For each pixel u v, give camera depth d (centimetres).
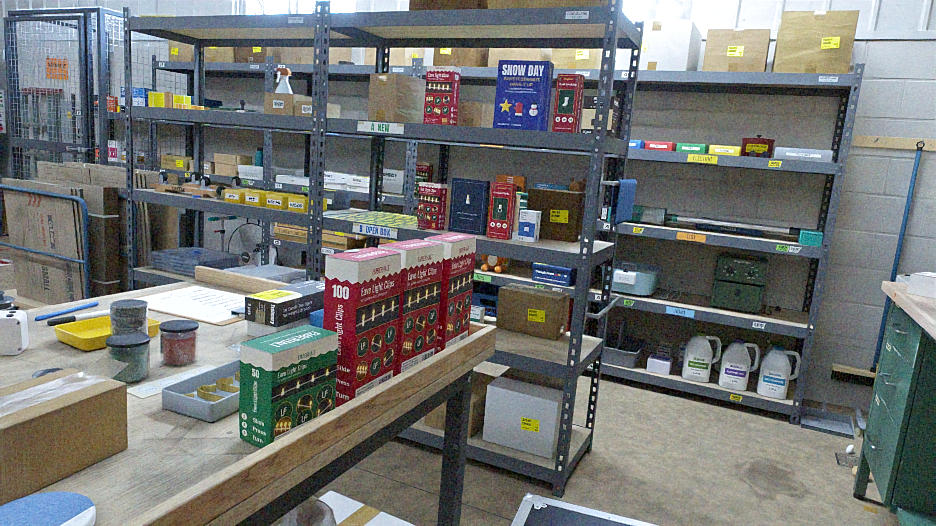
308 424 80.0
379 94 260.2
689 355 347.5
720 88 359.8
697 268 380.4
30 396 70.7
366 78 461.0
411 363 110.7
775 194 356.9
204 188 308.7
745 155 343.8
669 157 333.9
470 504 225.8
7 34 499.9
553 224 253.5
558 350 245.6
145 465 74.5
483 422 266.6
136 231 353.3
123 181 353.3
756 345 339.0
